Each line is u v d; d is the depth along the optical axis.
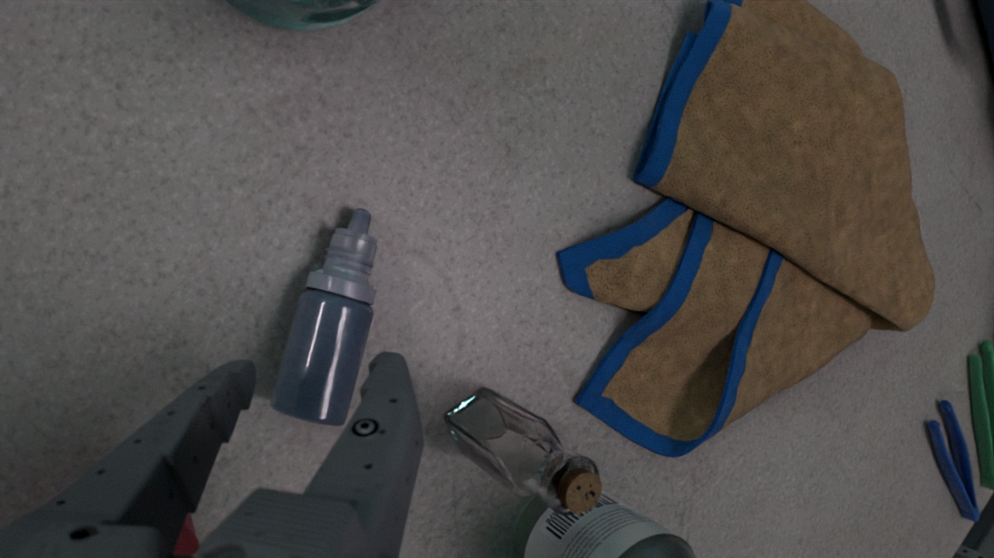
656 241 0.253
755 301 0.269
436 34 0.209
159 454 0.127
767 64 0.252
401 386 0.145
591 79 0.238
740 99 0.257
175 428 0.134
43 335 0.168
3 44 0.153
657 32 0.250
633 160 0.252
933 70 0.345
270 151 0.191
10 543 0.099
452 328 0.226
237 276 0.191
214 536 0.091
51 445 0.172
